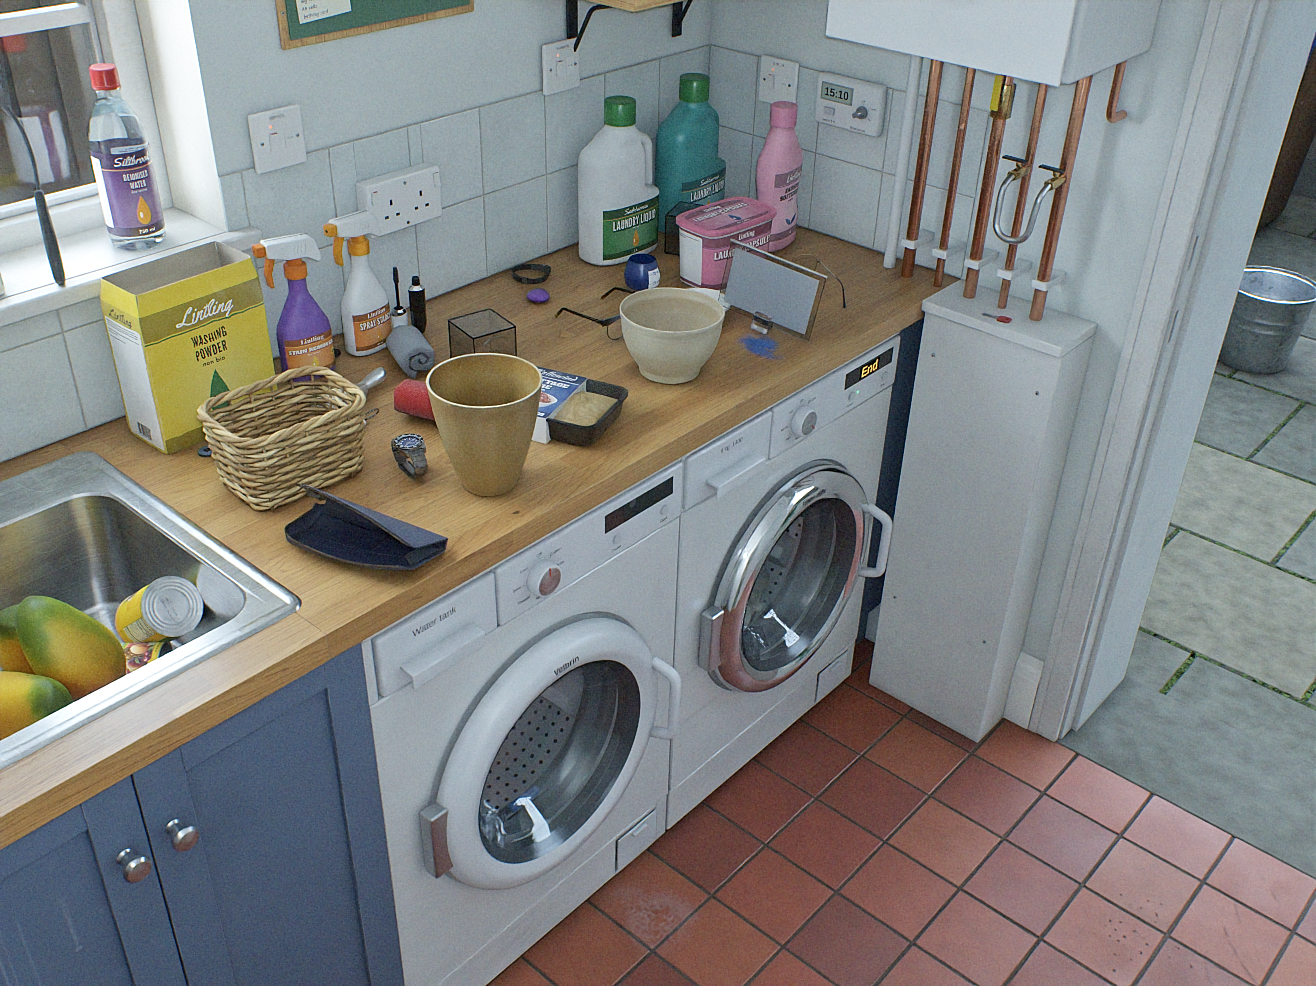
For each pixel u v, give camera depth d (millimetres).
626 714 2060
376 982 1843
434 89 2070
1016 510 2332
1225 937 2240
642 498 1894
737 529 2152
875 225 2440
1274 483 3495
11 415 1739
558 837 2030
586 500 1747
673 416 1909
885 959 2184
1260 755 2614
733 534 2148
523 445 1674
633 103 2262
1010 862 2367
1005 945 2214
